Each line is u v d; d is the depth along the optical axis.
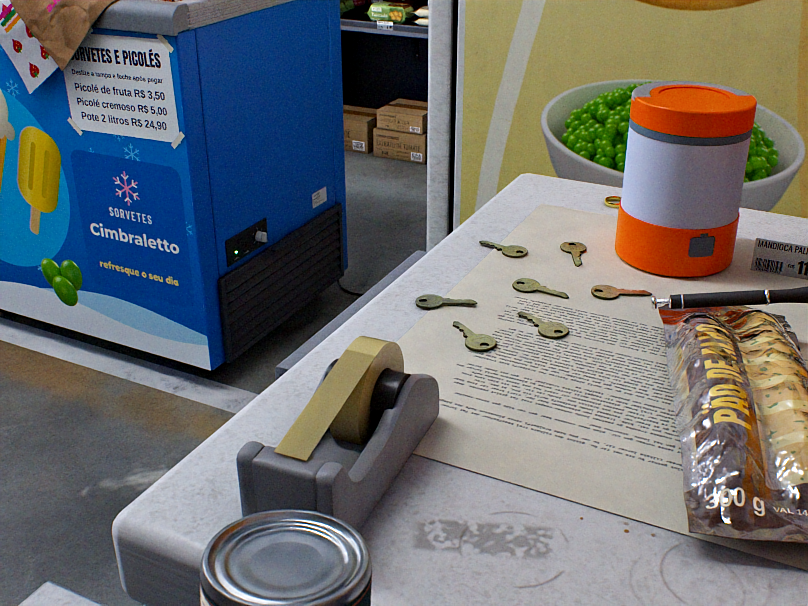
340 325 0.769
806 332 0.714
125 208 2.091
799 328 0.720
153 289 2.156
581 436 0.595
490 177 1.662
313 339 0.748
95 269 2.219
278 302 2.363
